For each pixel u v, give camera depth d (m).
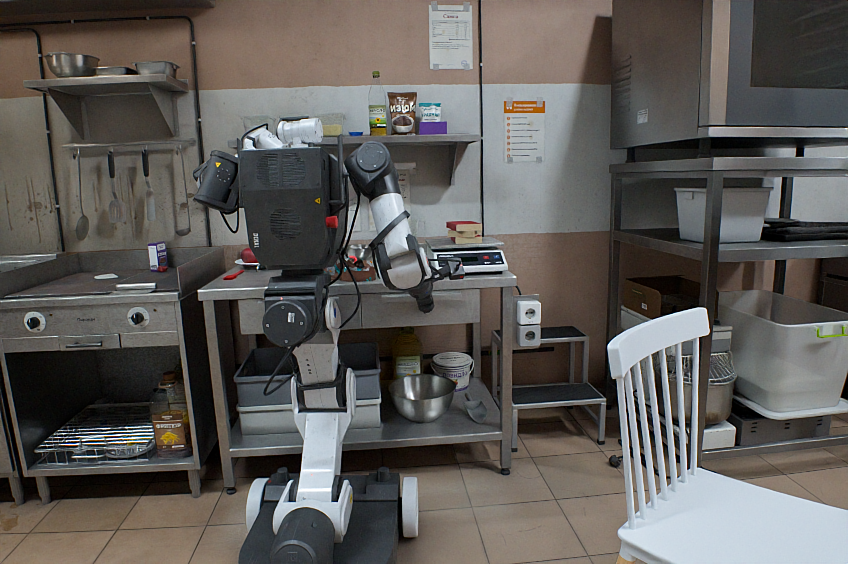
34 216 2.518
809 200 2.877
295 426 2.232
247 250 2.407
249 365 2.427
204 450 2.130
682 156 2.764
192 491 2.112
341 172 1.383
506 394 2.168
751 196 2.013
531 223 2.754
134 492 2.156
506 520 1.935
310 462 1.624
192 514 2.007
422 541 1.834
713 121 1.799
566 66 2.626
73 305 1.901
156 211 2.570
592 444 2.471
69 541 1.840
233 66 2.484
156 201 2.562
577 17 2.588
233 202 1.457
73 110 2.380
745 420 2.301
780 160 1.835
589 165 2.727
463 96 2.608
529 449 2.448
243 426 2.211
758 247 1.928
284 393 2.199
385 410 2.441
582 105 2.669
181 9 2.416
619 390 1.119
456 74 2.586
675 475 1.306
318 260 1.359
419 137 2.352
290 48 2.494
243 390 2.178
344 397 1.707
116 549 1.802
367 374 2.216
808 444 2.080
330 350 1.594
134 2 2.293
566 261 2.808
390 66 2.551
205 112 2.510
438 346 2.827
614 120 2.511
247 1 2.437
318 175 1.297
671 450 1.305
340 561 1.500
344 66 2.531
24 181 2.485
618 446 2.442
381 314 2.058
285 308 1.301
